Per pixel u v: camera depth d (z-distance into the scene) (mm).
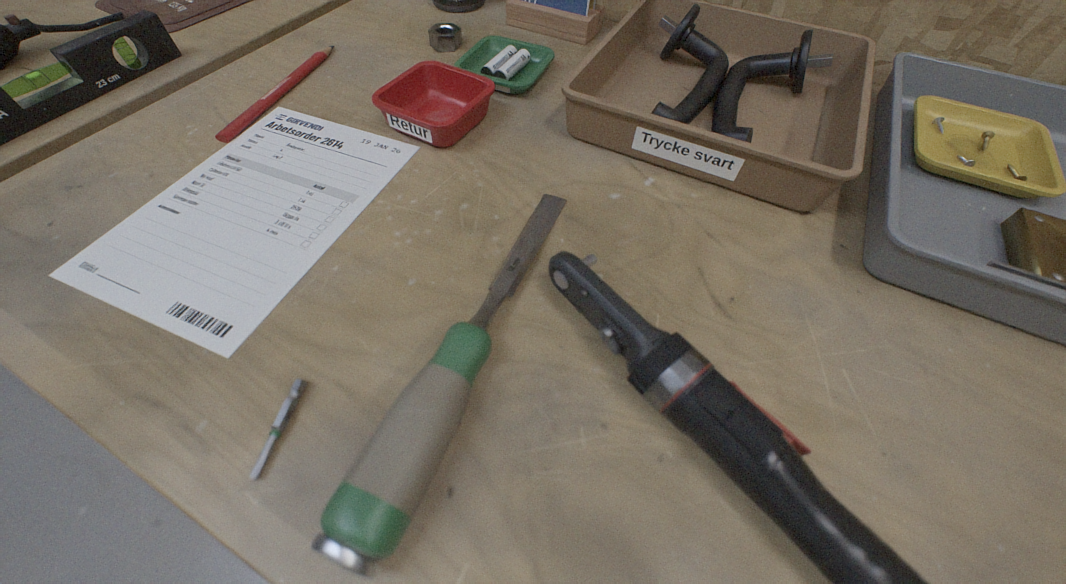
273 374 235
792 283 277
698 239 298
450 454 211
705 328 256
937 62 375
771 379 237
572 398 229
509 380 235
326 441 214
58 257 281
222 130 354
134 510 967
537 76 397
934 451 215
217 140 357
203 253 283
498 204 316
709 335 253
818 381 237
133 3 502
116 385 230
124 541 932
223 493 199
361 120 377
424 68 380
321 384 232
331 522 165
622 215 311
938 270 250
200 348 243
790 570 185
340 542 162
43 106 361
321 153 347
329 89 405
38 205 309
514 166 342
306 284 271
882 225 270
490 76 393
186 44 453
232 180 326
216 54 442
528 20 475
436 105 387
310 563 184
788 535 179
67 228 296
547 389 232
